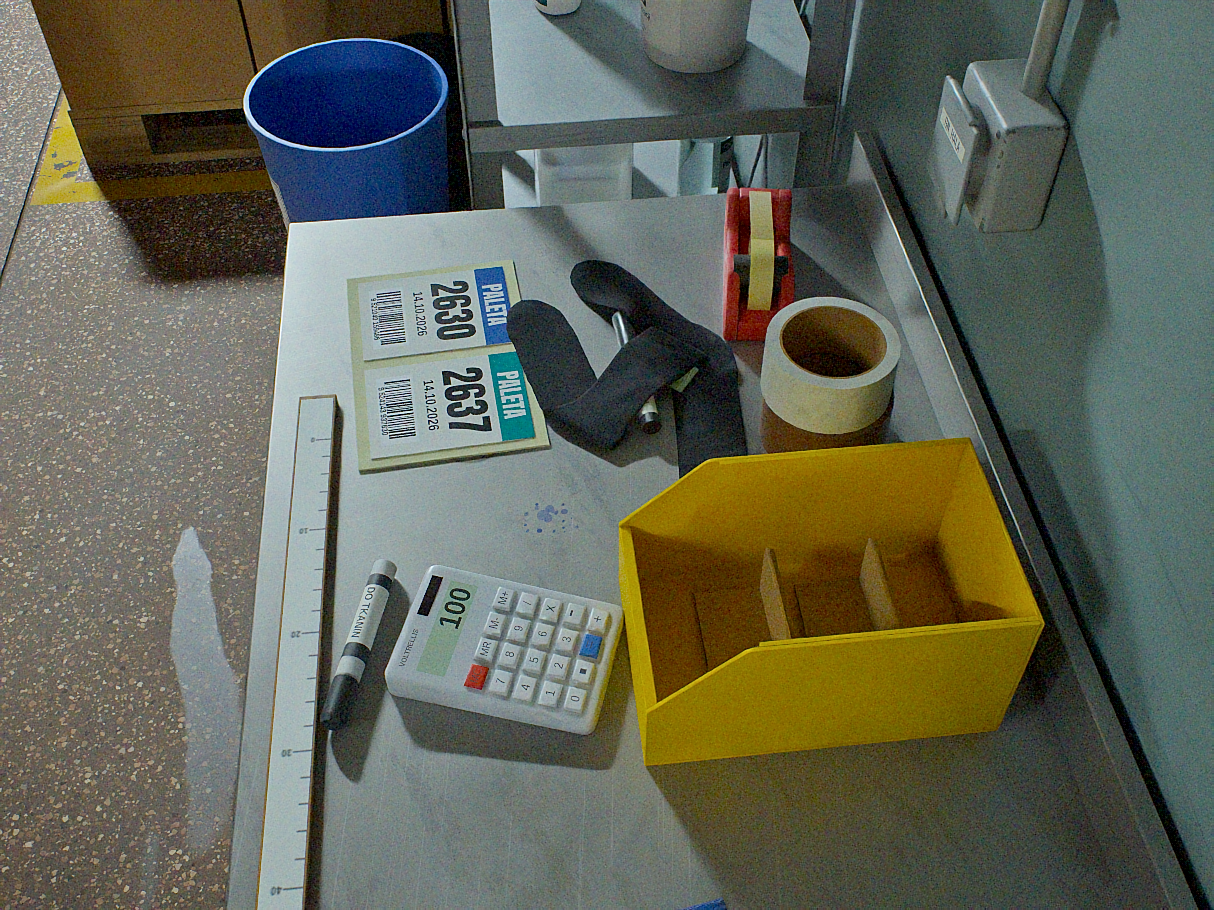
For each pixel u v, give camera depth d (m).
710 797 0.814
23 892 1.698
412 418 1.031
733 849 0.791
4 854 1.733
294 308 1.124
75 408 2.290
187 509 2.134
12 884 1.705
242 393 2.314
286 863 0.776
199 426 2.260
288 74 2.233
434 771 0.826
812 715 0.802
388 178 2.102
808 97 1.301
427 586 0.900
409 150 2.090
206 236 2.613
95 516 2.124
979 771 0.825
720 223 1.201
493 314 1.113
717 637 0.882
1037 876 0.778
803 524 0.898
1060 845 0.792
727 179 1.775
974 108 0.834
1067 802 0.811
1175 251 0.691
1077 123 0.795
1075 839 0.794
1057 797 0.813
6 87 2.981
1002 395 0.954
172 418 2.273
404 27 2.608
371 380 1.060
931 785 0.819
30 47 3.096
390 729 0.847
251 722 0.851
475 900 0.770
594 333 1.101
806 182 1.380
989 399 0.981
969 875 0.779
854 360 1.008
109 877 1.711
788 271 1.079
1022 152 0.810
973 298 0.997
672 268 1.158
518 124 1.275
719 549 0.909
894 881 0.777
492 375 1.063
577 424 1.017
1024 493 0.928
